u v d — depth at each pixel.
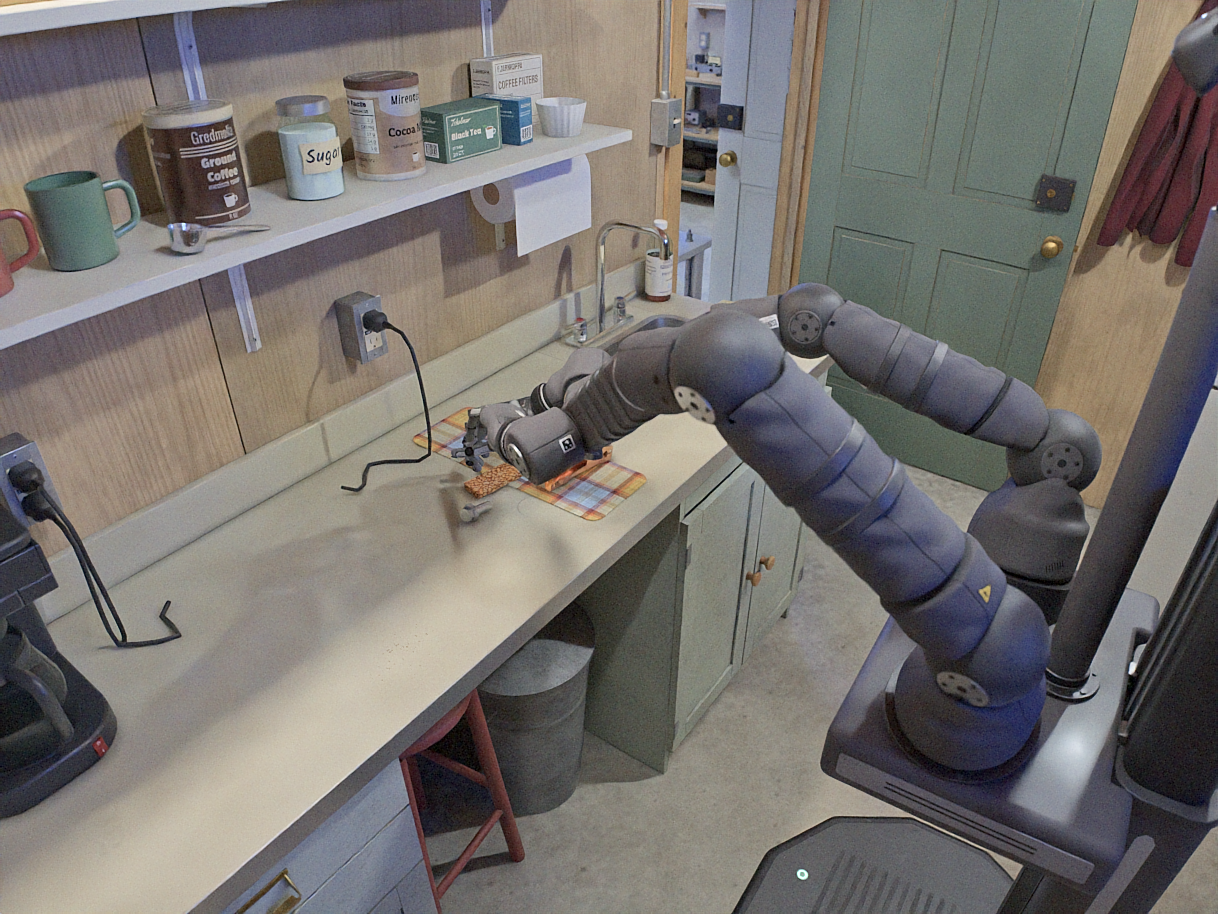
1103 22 2.149
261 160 1.204
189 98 1.082
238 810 0.900
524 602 1.196
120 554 1.196
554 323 1.903
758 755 2.044
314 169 1.106
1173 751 0.788
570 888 1.747
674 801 1.933
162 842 0.862
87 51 0.958
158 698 1.030
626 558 1.707
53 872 0.824
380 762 0.989
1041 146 2.390
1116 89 2.223
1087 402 2.776
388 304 1.503
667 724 1.893
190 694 1.038
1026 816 0.797
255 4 0.938
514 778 1.807
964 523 2.845
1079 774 0.833
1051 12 2.214
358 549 1.289
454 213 1.563
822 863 1.533
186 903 0.806
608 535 1.328
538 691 1.618
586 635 1.740
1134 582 2.375
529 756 1.754
